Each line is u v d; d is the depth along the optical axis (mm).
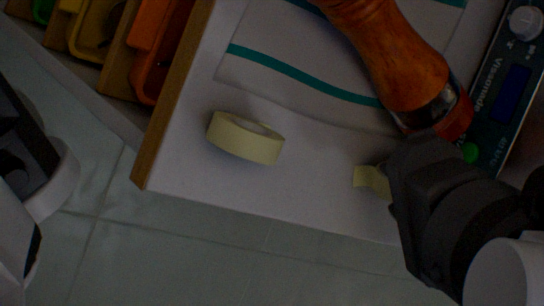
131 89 835
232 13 622
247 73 645
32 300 1644
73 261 1661
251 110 659
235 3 621
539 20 702
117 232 1689
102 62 966
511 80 719
